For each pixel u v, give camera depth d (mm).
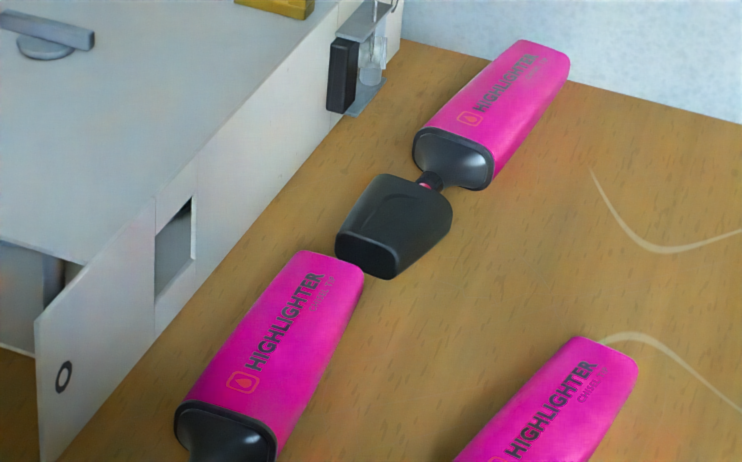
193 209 484
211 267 506
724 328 513
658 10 1120
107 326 448
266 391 444
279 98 521
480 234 538
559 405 452
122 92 506
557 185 564
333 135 573
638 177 573
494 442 438
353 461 452
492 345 496
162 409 460
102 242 446
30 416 452
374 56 562
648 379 491
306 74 538
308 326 467
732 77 1129
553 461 435
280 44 535
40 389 421
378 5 568
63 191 463
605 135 592
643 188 568
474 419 470
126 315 457
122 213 457
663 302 520
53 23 518
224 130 487
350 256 510
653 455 465
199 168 478
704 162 585
